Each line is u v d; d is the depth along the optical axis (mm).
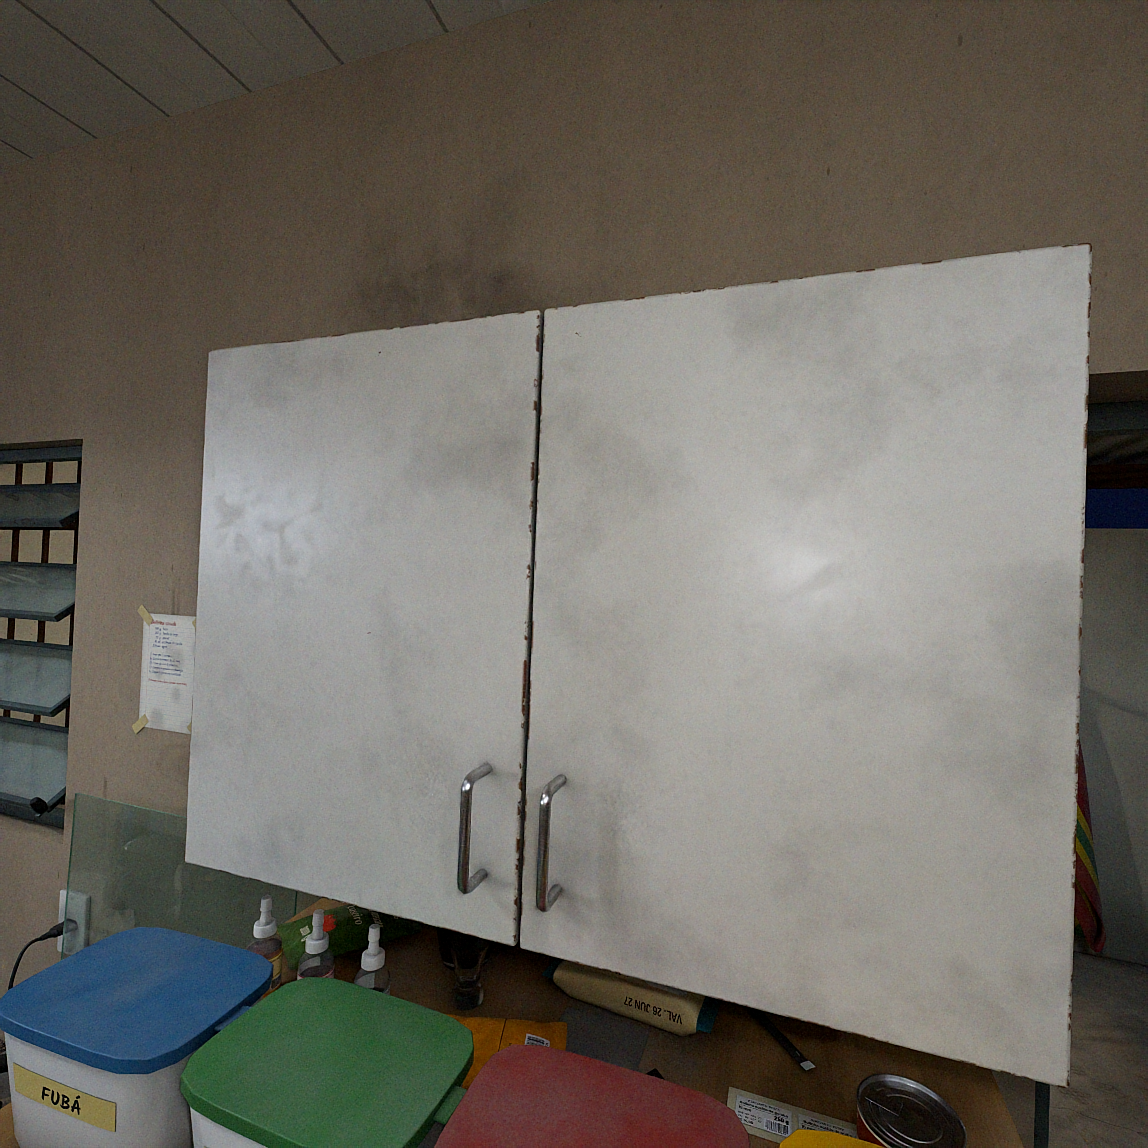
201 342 1099
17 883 1231
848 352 462
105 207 1193
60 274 1233
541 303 878
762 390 482
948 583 436
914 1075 620
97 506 1180
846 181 746
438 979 740
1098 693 3208
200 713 671
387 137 975
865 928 448
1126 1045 2541
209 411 678
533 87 891
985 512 430
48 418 1235
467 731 561
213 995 528
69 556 2161
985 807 425
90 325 1199
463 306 921
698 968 487
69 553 2161
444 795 568
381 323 970
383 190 975
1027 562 421
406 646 585
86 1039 474
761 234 778
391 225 968
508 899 543
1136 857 3138
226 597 663
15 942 1228
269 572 644
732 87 795
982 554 430
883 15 737
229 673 659
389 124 974
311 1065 457
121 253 1175
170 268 1130
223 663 662
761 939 472
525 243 889
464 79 930
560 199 872
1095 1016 2712
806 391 471
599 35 859
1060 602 414
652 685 505
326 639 617
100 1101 467
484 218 913
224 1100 424
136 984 538
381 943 785
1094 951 3096
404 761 583
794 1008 463
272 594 642
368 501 604
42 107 1129
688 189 811
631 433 517
